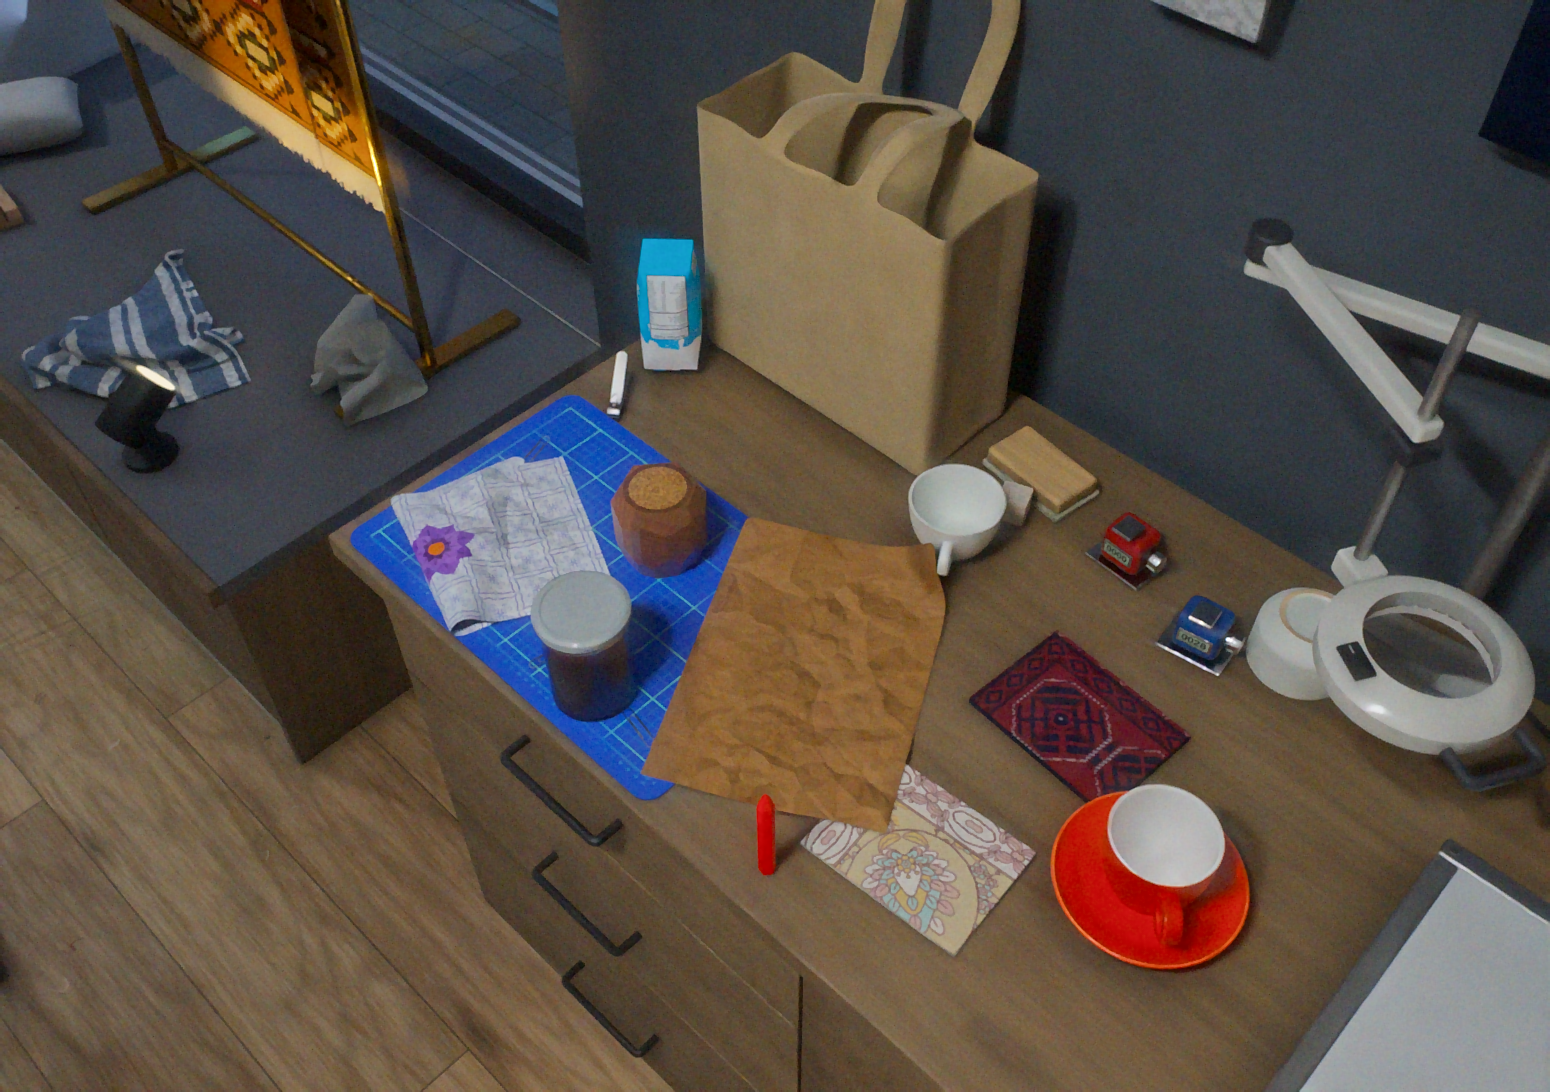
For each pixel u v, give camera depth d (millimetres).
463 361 2274
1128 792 1126
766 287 1470
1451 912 1129
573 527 1425
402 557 1400
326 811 2245
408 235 2492
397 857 2193
